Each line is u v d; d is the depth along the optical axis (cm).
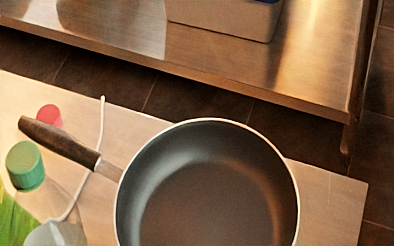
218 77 195.9
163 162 99.5
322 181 98.1
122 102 219.3
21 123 97.2
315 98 188.9
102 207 97.5
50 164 102.4
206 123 99.4
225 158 100.3
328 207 95.5
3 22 217.5
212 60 199.2
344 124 190.0
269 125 210.8
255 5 192.8
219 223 94.5
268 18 194.7
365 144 204.7
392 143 204.4
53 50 234.7
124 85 223.5
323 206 95.7
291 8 210.3
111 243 94.0
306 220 94.5
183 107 216.8
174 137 99.4
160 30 207.6
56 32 210.6
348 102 183.9
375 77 220.0
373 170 199.1
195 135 100.1
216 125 99.4
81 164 95.7
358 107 183.4
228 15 199.1
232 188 97.7
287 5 211.2
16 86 112.0
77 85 224.6
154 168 98.8
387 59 224.3
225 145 100.1
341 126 209.1
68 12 214.5
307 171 99.2
